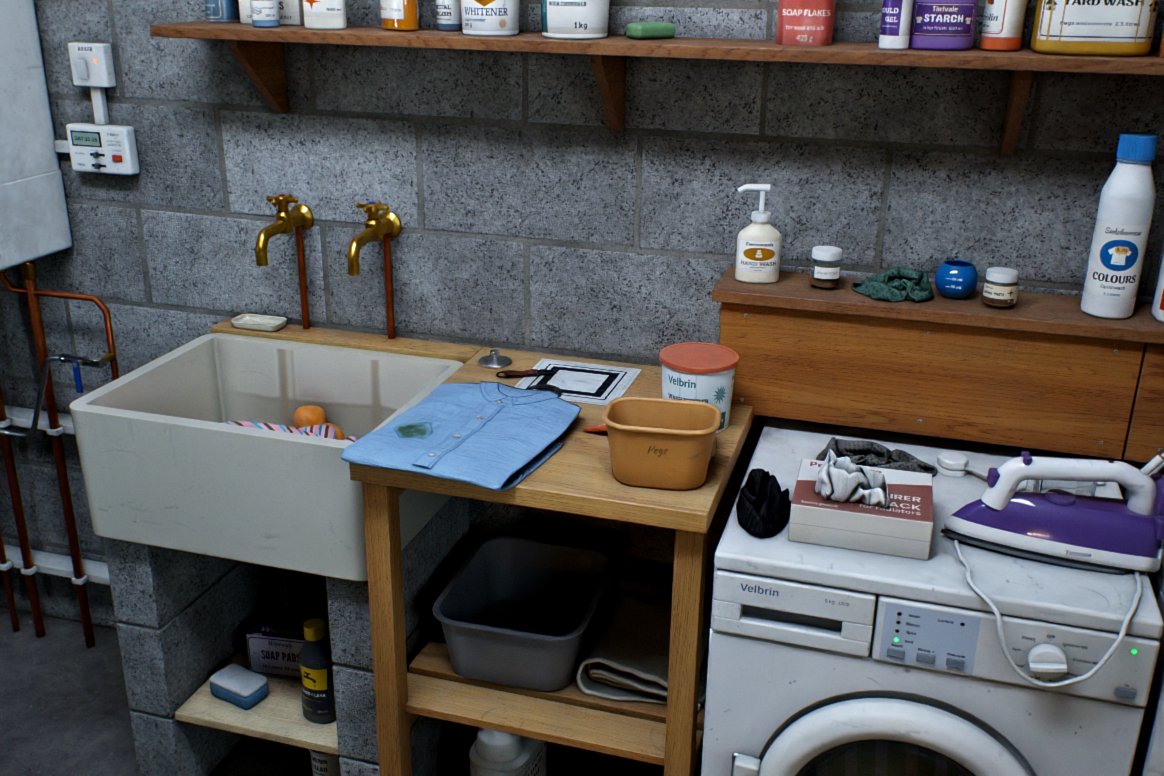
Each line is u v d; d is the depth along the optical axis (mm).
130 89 2392
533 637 1994
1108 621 1512
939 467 1912
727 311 2013
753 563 1636
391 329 2378
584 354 2298
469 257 2297
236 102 2331
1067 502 1623
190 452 1990
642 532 2398
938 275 1949
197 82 2341
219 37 2087
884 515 1630
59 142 2466
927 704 1646
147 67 2363
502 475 1722
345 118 2272
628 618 2175
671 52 1860
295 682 2383
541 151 2177
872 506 1655
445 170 2248
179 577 2251
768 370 2029
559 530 2456
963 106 1933
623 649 2077
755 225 2005
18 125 2371
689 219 2138
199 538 2056
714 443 1808
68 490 2728
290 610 2756
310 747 2210
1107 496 1837
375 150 2276
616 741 1942
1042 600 1538
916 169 1989
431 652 2180
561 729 1970
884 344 1952
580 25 1926
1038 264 1984
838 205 2049
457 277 2320
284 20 2170
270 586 2595
